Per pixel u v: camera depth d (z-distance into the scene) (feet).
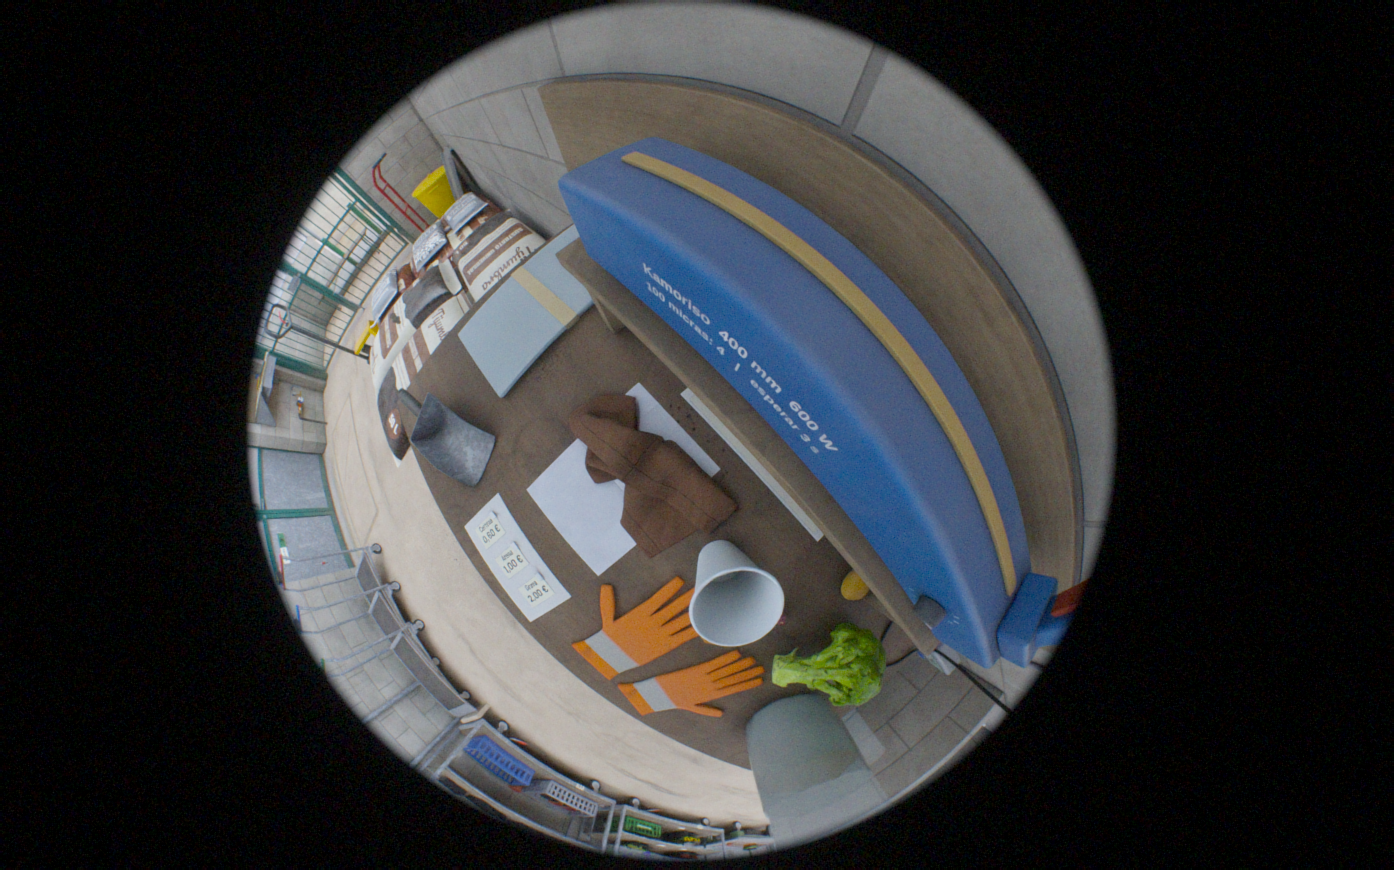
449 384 1.226
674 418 1.186
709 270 0.320
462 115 0.907
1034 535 0.297
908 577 0.421
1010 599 0.223
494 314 1.232
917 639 0.509
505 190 2.463
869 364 0.296
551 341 1.222
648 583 1.085
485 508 1.127
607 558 1.100
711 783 2.725
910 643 0.973
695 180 0.330
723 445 1.168
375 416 4.098
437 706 2.435
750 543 1.108
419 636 3.304
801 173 0.381
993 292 0.226
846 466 0.386
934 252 0.291
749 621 0.734
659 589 1.081
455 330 1.277
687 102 0.344
